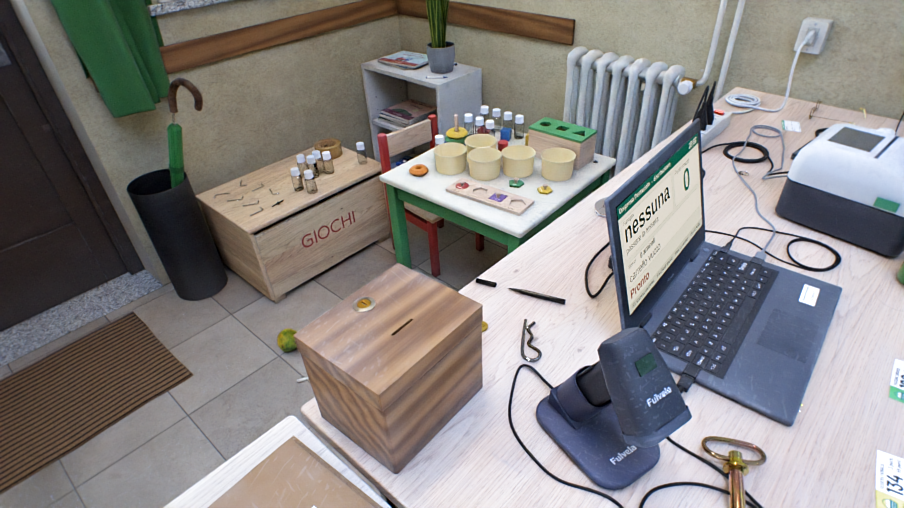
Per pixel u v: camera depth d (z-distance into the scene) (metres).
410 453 0.619
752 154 1.239
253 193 1.998
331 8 2.206
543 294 0.849
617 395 0.524
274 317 1.976
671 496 0.581
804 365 0.707
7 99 1.699
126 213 1.942
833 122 1.374
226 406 1.651
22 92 1.722
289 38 2.121
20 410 1.653
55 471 1.482
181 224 1.873
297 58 2.196
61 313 2.032
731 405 0.675
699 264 0.891
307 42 2.201
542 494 0.589
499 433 0.655
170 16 1.784
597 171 1.789
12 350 1.877
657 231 0.773
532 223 1.548
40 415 1.635
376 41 2.458
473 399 0.699
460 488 0.599
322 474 0.605
